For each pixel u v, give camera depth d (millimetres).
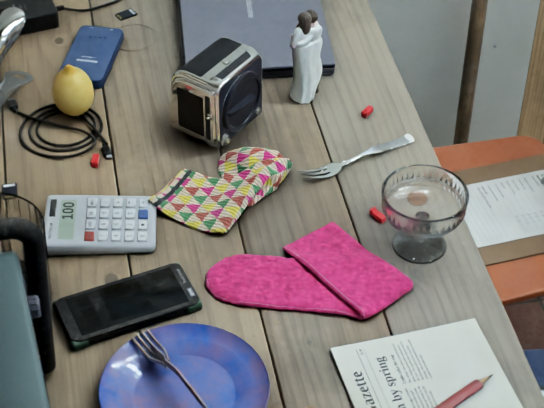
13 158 1782
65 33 2010
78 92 1802
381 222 1687
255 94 1809
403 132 1832
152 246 1637
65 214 1669
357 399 1459
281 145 1808
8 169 1764
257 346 1526
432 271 1622
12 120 1845
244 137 1821
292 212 1703
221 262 1620
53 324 1549
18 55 1965
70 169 1765
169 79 1922
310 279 1599
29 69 1938
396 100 1888
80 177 1753
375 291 1574
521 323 2571
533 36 2464
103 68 1915
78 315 1540
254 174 1717
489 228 2108
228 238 1665
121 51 1975
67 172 1760
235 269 1611
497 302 1583
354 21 2042
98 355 1513
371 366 1496
